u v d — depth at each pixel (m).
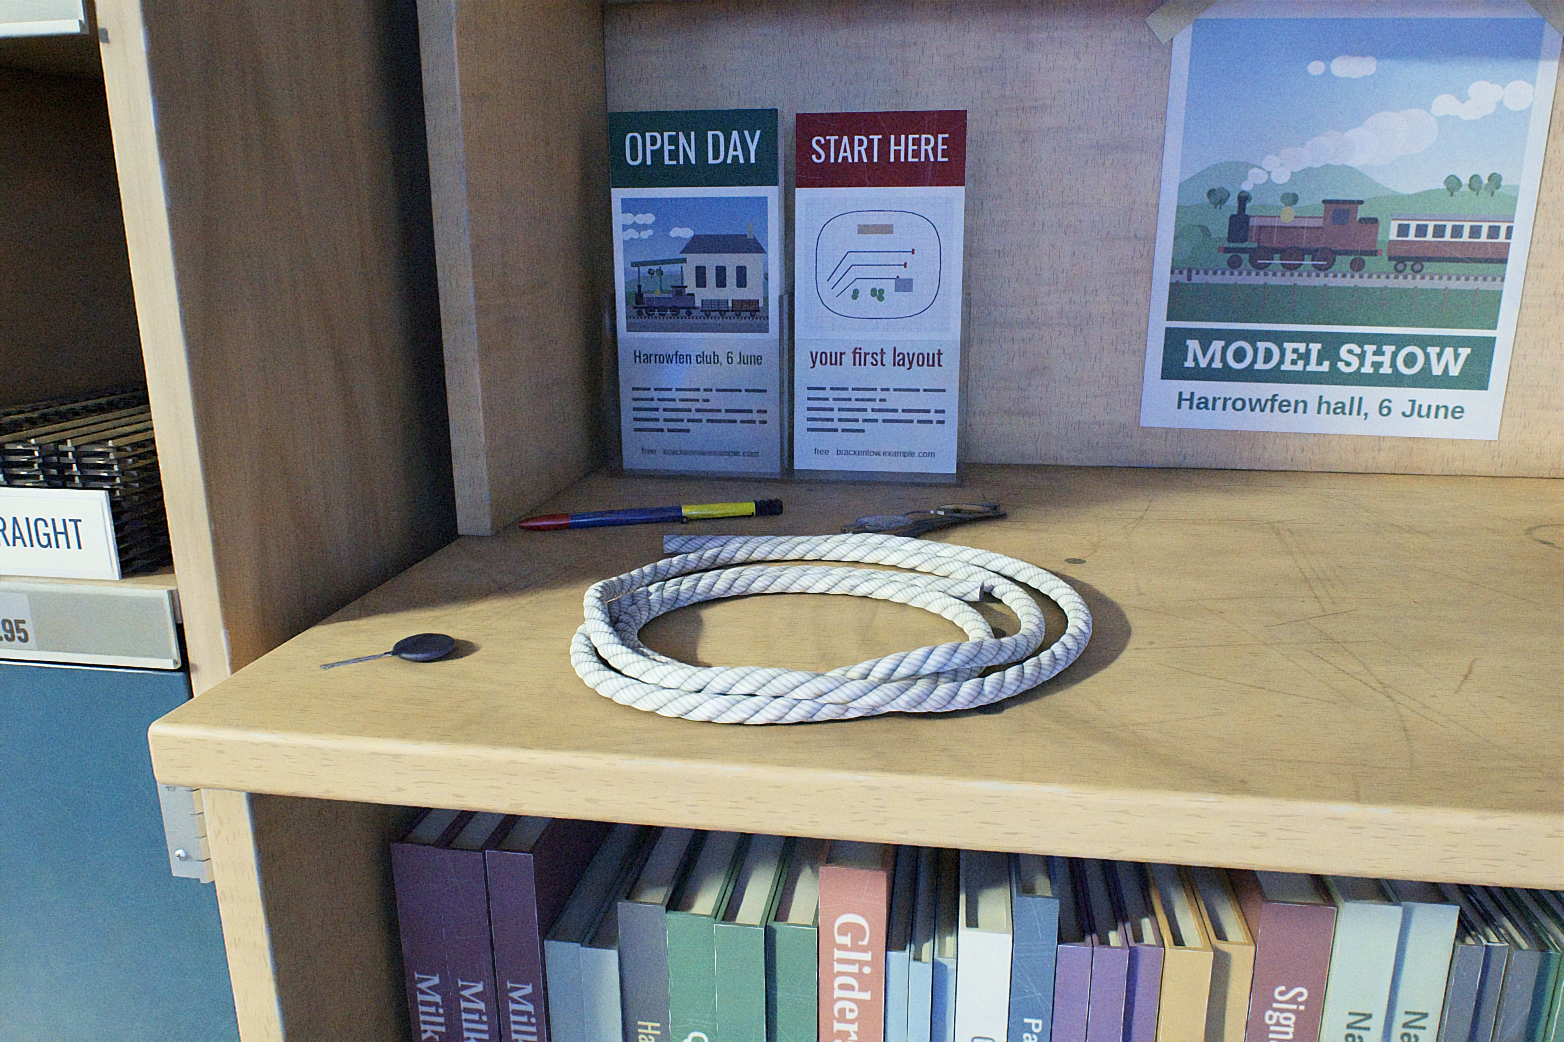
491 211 0.528
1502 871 0.280
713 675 0.333
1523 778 0.295
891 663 0.338
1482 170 0.621
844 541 0.502
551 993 0.448
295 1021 0.387
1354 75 0.619
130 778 0.425
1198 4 0.622
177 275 0.371
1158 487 0.639
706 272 0.648
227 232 0.395
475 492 0.536
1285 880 0.408
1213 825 0.288
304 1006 0.393
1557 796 0.285
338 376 0.470
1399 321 0.648
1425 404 0.657
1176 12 0.625
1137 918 0.422
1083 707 0.342
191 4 0.372
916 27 0.649
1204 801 0.288
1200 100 0.635
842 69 0.661
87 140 0.566
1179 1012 0.400
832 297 0.658
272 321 0.424
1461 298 0.639
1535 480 0.653
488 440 0.534
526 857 0.429
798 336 0.665
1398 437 0.665
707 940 0.428
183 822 0.423
